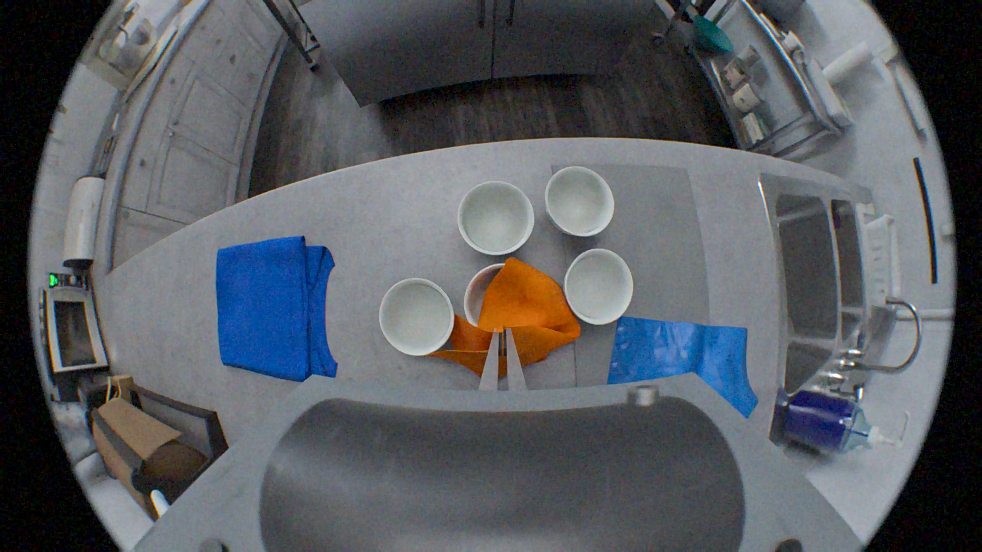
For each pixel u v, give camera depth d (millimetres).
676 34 1394
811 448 210
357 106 1256
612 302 260
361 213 292
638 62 1336
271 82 1263
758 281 301
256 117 1190
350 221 291
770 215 307
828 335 330
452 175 298
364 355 280
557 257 294
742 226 306
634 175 301
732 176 312
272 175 1215
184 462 161
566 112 1280
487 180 298
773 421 280
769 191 312
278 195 291
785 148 872
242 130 1065
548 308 237
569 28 847
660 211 299
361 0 551
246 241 285
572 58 1045
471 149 301
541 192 299
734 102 1007
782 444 278
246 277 272
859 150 380
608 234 294
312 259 279
